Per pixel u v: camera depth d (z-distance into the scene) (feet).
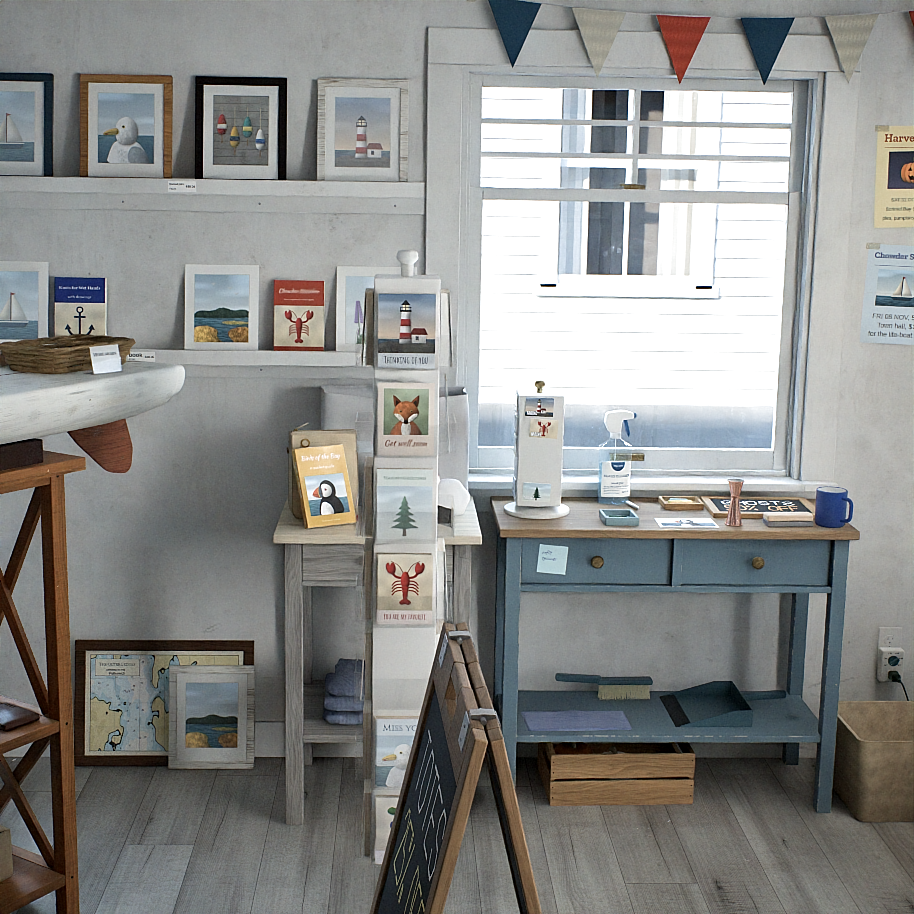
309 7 12.687
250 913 10.953
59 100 12.761
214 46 12.721
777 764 13.960
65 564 10.327
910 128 13.065
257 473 13.454
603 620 13.842
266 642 13.766
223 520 13.527
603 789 12.931
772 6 12.823
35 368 10.455
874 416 13.558
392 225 13.068
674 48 12.766
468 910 11.051
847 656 13.998
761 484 13.441
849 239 13.237
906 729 13.513
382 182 12.633
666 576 12.491
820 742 12.781
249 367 13.213
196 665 13.649
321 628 13.759
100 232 12.989
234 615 13.705
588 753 13.357
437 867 6.898
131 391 10.510
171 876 11.516
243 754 13.649
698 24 12.722
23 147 12.683
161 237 13.016
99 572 13.580
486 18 12.757
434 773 7.750
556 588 12.419
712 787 13.398
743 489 13.444
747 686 14.020
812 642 13.958
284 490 13.494
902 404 13.546
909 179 13.151
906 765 12.571
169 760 13.603
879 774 12.579
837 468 13.640
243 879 11.485
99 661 13.663
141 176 12.739
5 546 13.501
